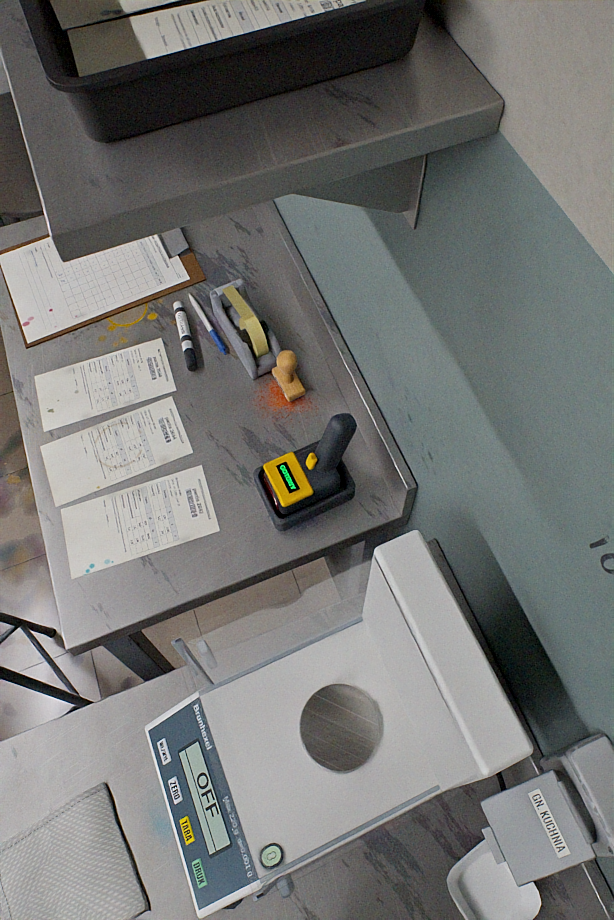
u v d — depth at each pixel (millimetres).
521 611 656
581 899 709
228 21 452
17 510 1976
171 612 866
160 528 906
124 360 1037
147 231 391
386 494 924
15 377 1027
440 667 560
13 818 792
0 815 794
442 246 564
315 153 395
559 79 365
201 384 1015
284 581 1861
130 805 796
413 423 784
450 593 590
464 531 738
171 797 756
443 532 808
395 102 416
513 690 750
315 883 756
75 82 357
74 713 846
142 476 944
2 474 2033
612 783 543
